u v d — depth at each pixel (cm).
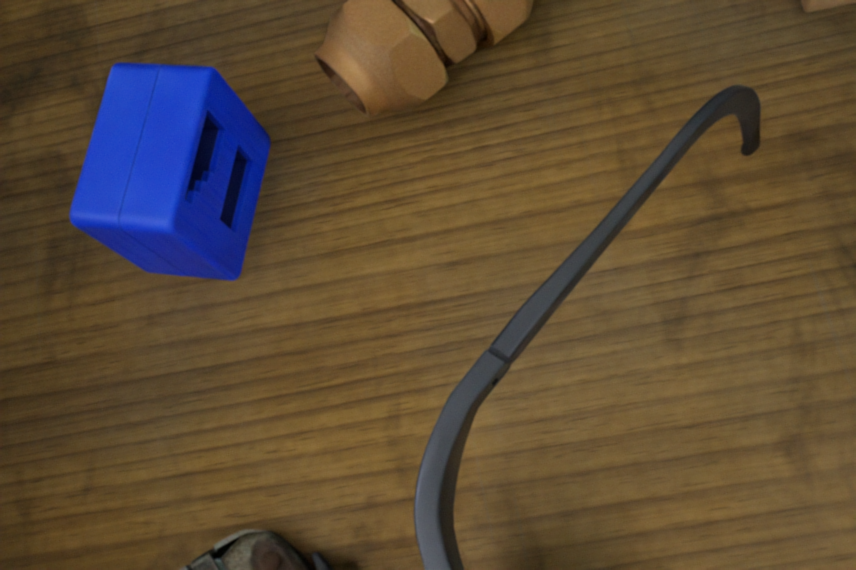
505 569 26.5
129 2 34.7
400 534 27.3
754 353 27.1
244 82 32.8
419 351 28.8
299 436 28.7
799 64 29.6
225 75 33.1
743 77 29.8
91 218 26.3
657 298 28.1
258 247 30.8
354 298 29.7
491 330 28.7
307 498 28.0
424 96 29.2
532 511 26.8
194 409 29.5
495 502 27.1
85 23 34.8
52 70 34.4
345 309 29.7
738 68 29.9
